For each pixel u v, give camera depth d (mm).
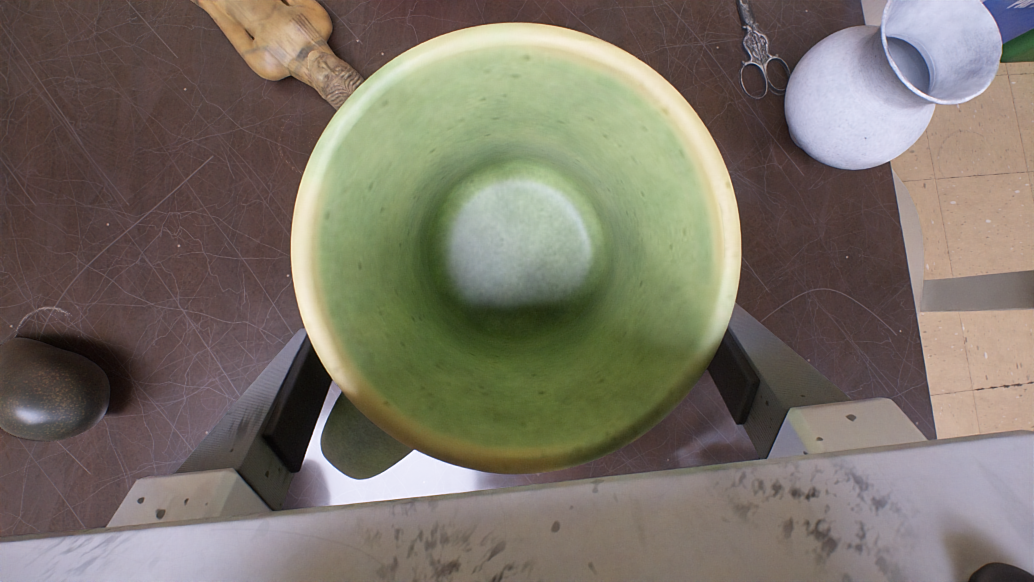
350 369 90
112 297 389
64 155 397
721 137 435
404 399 95
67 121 400
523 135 118
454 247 173
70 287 388
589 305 167
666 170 95
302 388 96
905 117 343
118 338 386
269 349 393
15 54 403
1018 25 1111
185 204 400
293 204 405
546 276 175
